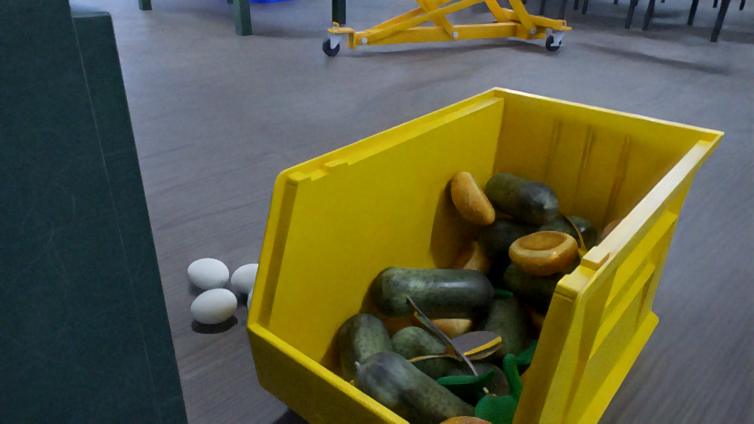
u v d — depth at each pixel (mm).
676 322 704
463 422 421
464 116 669
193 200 991
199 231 890
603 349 525
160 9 3265
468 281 609
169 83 1728
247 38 2462
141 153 1191
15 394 255
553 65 2081
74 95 230
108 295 271
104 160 260
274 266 492
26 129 221
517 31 2424
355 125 1392
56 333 259
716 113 1552
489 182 738
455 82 1814
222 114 1451
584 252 612
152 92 1630
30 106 220
